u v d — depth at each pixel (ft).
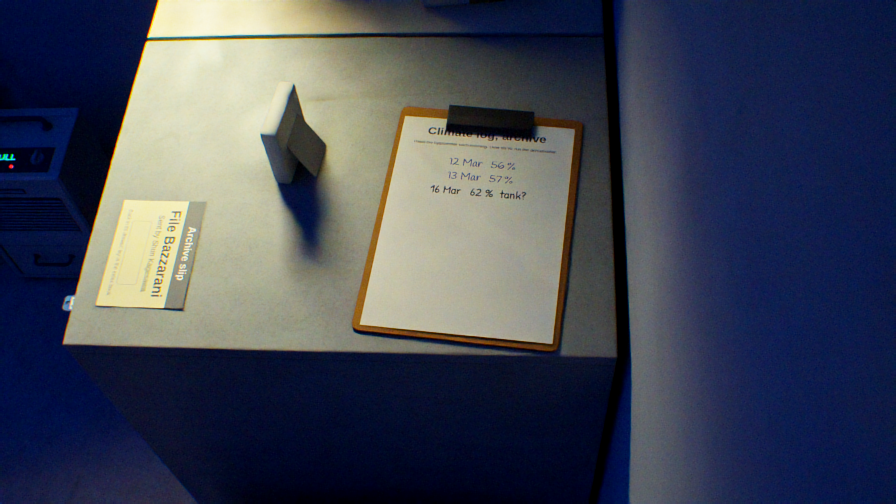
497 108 4.203
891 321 0.997
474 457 4.511
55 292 9.086
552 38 4.390
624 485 3.753
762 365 1.571
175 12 4.622
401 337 3.678
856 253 1.114
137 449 8.243
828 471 1.199
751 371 1.649
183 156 4.173
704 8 2.127
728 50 1.867
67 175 7.862
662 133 2.826
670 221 2.652
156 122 4.280
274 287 3.819
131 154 4.198
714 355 1.988
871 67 1.061
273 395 4.034
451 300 3.730
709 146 2.073
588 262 3.794
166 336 3.736
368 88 4.302
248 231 3.958
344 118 4.224
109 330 3.764
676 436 2.473
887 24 1.007
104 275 3.887
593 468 4.563
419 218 3.927
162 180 4.115
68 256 8.719
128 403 4.201
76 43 8.476
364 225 3.940
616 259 4.300
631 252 3.668
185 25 4.572
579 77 4.265
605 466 4.681
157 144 4.216
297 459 4.659
